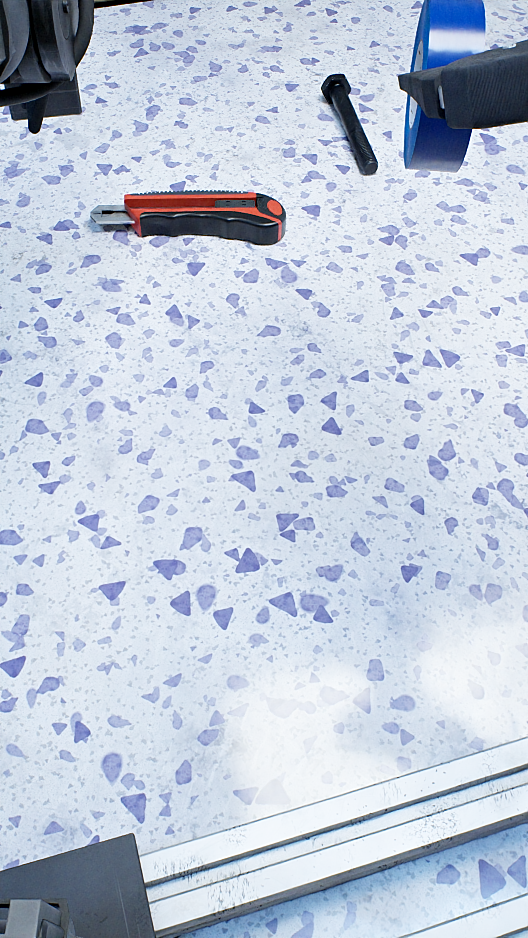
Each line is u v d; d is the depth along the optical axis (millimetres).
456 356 706
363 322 726
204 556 599
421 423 667
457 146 483
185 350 706
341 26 994
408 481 636
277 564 596
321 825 461
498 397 683
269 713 537
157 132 873
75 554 598
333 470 641
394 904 476
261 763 519
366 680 550
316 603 580
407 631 569
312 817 464
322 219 800
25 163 842
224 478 636
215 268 761
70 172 835
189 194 781
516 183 835
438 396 682
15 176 831
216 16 1003
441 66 428
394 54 962
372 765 519
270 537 608
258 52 960
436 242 785
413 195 822
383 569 595
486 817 465
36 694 541
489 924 435
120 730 529
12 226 789
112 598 580
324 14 1009
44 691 543
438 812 467
